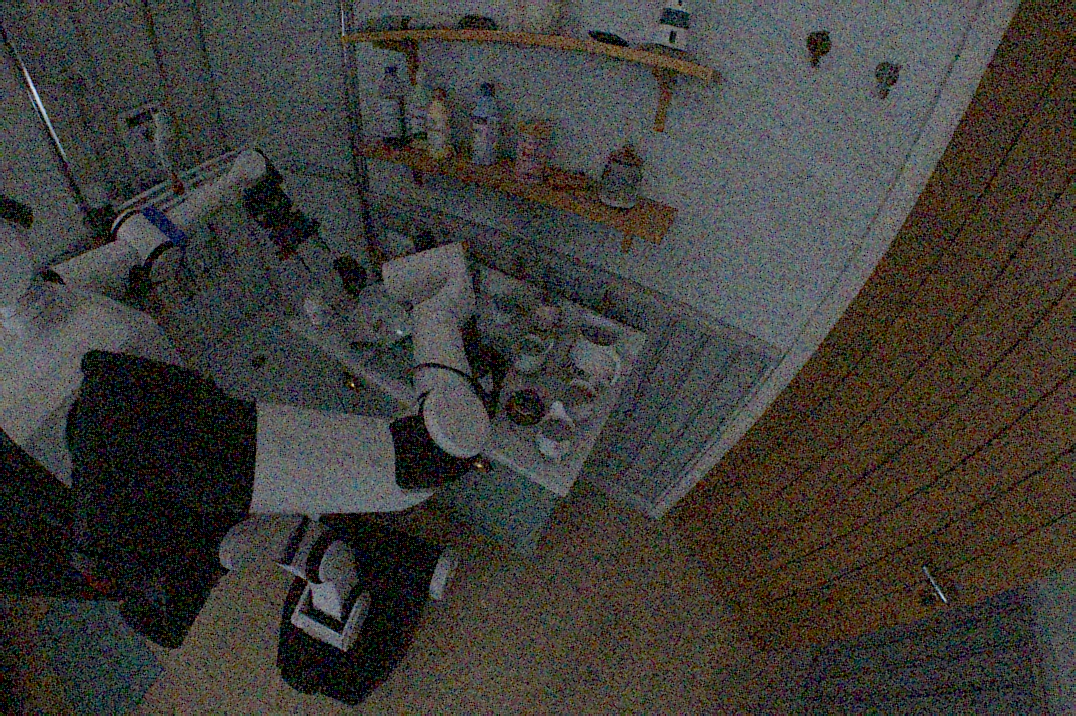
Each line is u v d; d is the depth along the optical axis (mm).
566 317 1044
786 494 960
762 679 1077
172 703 749
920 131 389
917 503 588
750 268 745
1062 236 257
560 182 736
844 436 760
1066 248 256
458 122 863
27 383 151
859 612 739
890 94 389
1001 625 413
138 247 425
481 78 755
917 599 576
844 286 630
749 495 1101
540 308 946
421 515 1477
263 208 634
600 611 1281
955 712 395
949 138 359
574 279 1000
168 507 179
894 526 646
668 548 1470
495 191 955
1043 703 236
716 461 1153
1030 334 338
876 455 682
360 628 955
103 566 131
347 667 906
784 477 959
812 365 810
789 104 503
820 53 412
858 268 592
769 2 404
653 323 959
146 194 561
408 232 1203
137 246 424
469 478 1055
